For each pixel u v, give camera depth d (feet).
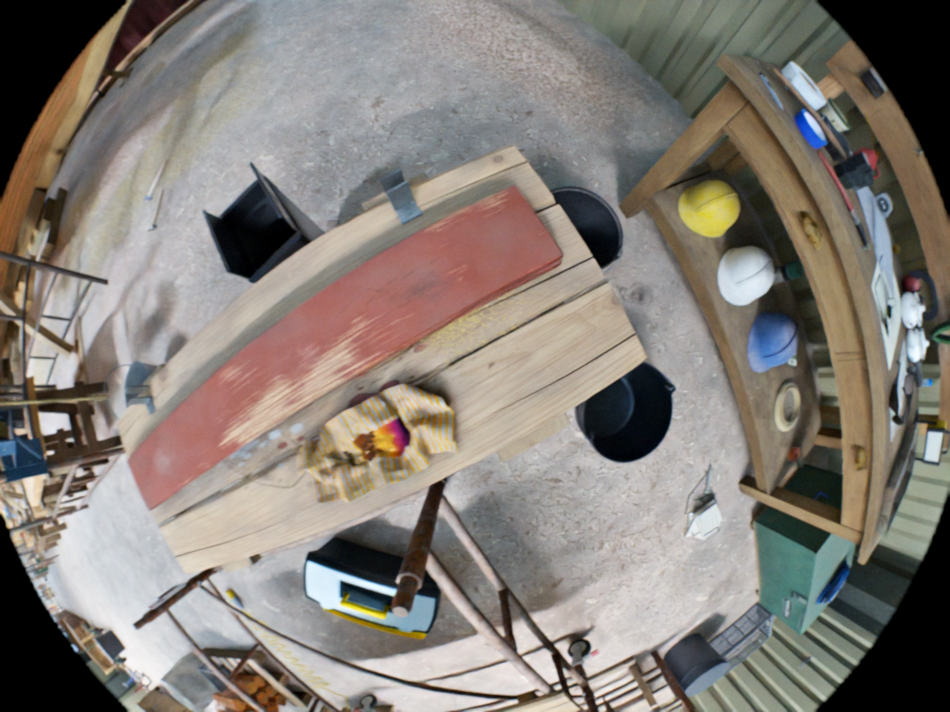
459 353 1.732
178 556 1.664
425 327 1.591
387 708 3.428
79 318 3.740
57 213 3.677
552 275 1.747
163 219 3.872
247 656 2.258
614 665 3.557
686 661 3.000
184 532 1.676
